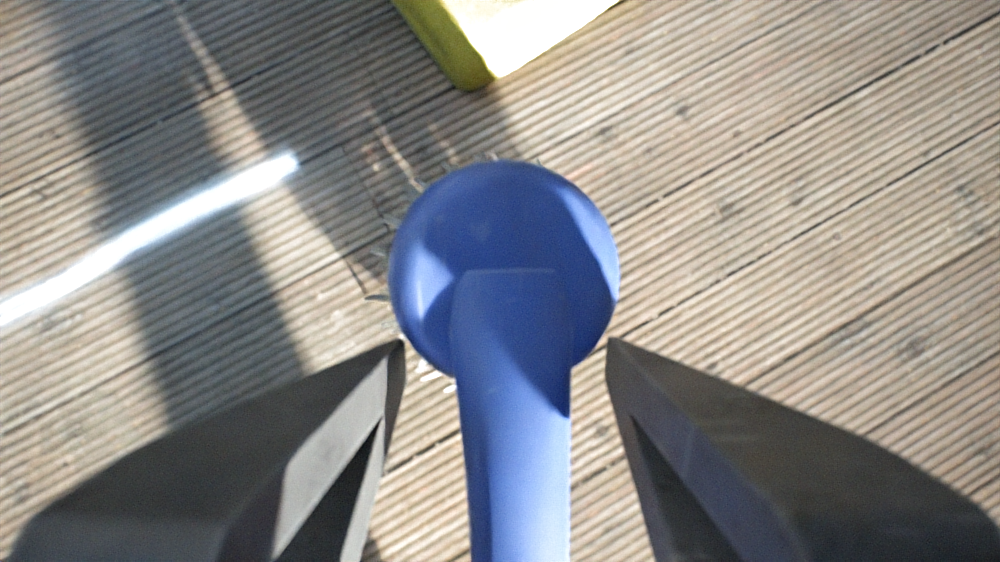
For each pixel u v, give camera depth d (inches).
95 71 6.52
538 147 6.74
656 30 6.98
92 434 6.14
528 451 4.86
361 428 4.57
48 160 6.39
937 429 6.70
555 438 4.92
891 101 7.07
